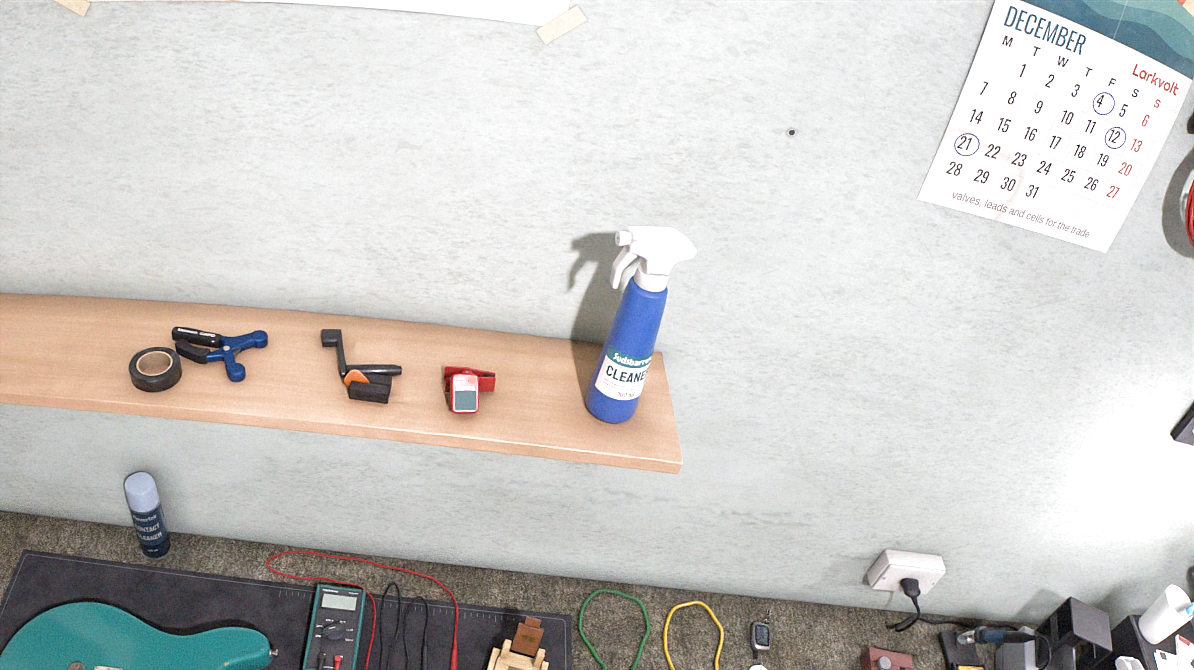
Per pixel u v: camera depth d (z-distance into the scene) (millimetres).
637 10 685
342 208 915
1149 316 781
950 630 1315
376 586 1381
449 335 1011
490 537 1344
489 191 871
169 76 808
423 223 916
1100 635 1052
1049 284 797
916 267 832
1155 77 558
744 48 691
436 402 938
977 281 824
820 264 861
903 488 1112
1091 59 577
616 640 1317
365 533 1380
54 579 1378
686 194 830
